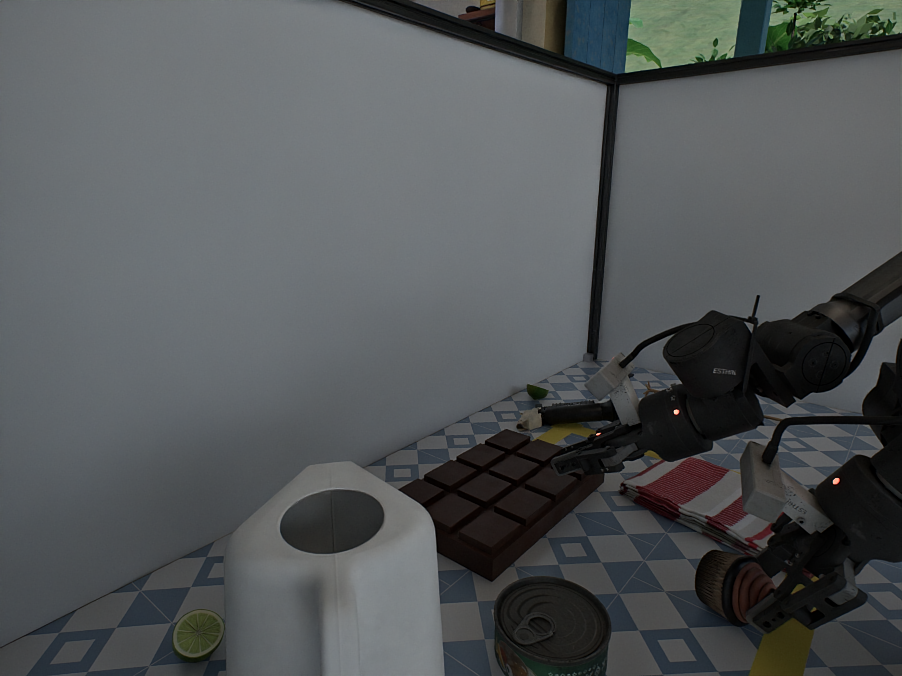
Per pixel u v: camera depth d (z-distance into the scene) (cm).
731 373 54.1
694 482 78.8
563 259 121.2
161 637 53.4
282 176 65.9
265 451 70.6
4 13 45.4
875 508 45.2
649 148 121.4
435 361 93.5
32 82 47.3
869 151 98.7
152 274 56.7
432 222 87.1
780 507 47.0
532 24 163.8
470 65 87.8
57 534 54.4
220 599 58.0
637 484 77.1
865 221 100.8
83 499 55.5
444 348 94.7
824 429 99.7
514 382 114.2
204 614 51.9
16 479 51.1
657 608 57.1
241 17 59.4
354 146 73.2
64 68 48.7
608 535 68.7
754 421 55.8
